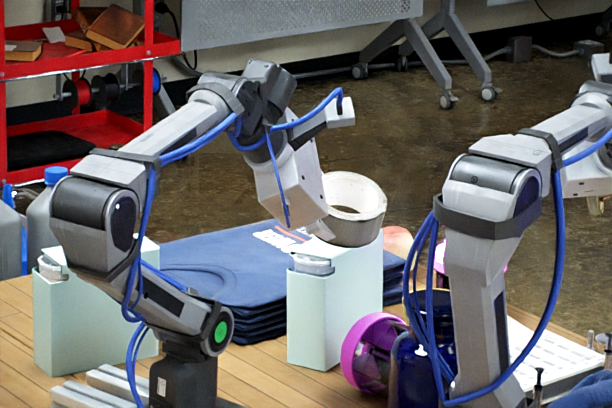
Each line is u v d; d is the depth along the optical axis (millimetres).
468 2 7913
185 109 2035
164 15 6836
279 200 2170
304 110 6995
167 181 6057
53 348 2352
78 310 2356
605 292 5222
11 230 2809
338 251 2404
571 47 8231
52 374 2364
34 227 2851
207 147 6459
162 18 6767
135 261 1924
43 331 2364
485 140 1817
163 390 2112
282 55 7286
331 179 2321
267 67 2138
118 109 6814
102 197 1869
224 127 2017
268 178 2177
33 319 2389
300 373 2414
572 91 7456
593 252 5551
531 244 5598
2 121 5402
